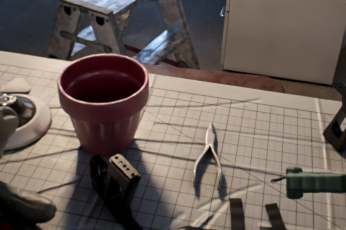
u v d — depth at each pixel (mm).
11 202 622
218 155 822
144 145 830
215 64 2810
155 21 3198
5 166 765
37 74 984
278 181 780
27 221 627
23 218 624
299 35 2553
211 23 3225
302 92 2633
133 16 3237
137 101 744
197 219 706
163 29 3115
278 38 2582
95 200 722
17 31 2978
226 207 728
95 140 768
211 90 977
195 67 2034
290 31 2550
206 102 943
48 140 824
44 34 2968
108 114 722
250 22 2562
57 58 1798
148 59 1819
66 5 1653
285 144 856
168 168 789
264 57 2654
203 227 694
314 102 966
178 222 699
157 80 994
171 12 1964
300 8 2476
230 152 830
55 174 760
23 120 826
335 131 852
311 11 2474
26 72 987
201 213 715
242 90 984
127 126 769
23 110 841
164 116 899
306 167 810
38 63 1017
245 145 847
